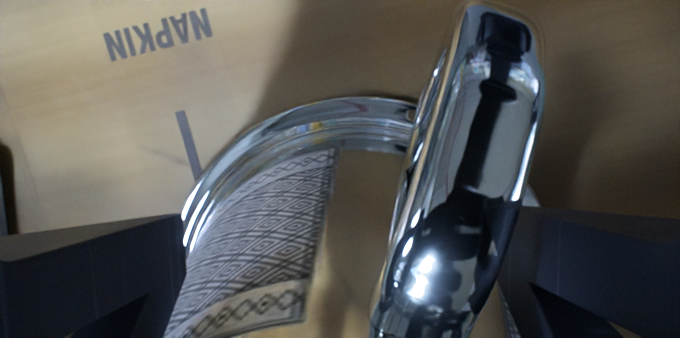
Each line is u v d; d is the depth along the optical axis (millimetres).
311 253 135
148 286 114
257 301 122
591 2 205
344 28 211
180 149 222
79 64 218
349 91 215
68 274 89
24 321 79
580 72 209
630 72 209
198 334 120
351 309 116
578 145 214
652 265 77
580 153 214
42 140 224
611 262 86
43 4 215
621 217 101
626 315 83
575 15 206
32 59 219
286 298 121
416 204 105
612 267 86
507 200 104
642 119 211
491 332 124
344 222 148
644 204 216
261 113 218
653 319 78
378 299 111
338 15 211
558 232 101
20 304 78
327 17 211
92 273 95
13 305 77
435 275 106
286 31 212
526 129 106
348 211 153
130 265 107
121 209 227
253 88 217
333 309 116
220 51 215
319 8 210
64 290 88
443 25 209
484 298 108
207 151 221
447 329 108
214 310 126
